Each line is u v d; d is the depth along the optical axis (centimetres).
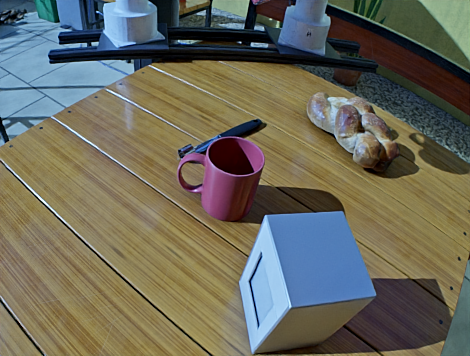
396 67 94.4
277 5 112.3
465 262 45.5
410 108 200.5
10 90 207.8
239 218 51.1
